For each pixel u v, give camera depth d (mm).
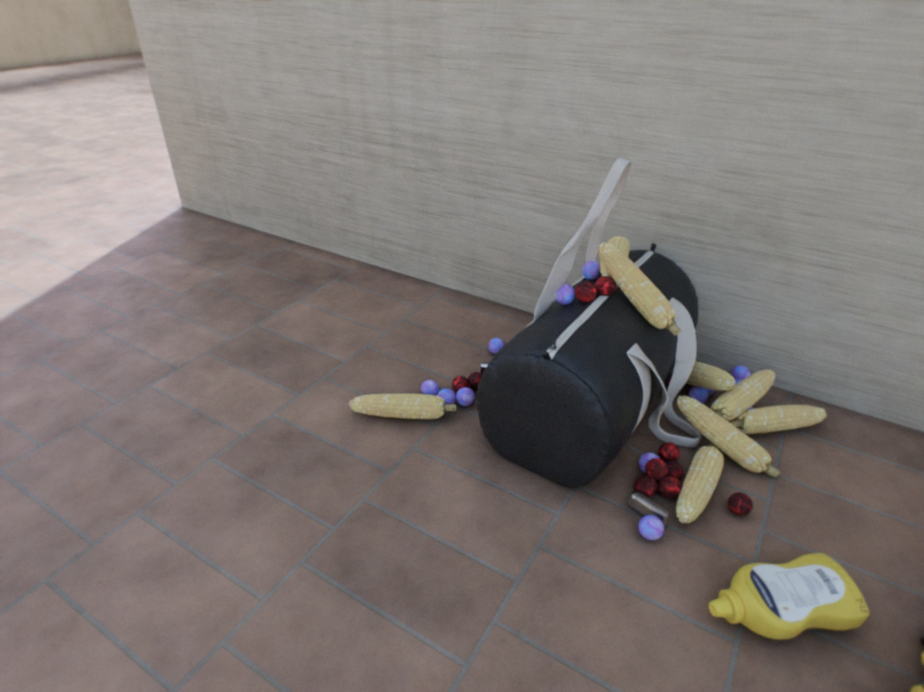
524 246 1365
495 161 1301
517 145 1255
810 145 976
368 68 1363
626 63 1066
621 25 1041
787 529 899
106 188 2177
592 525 901
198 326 1372
